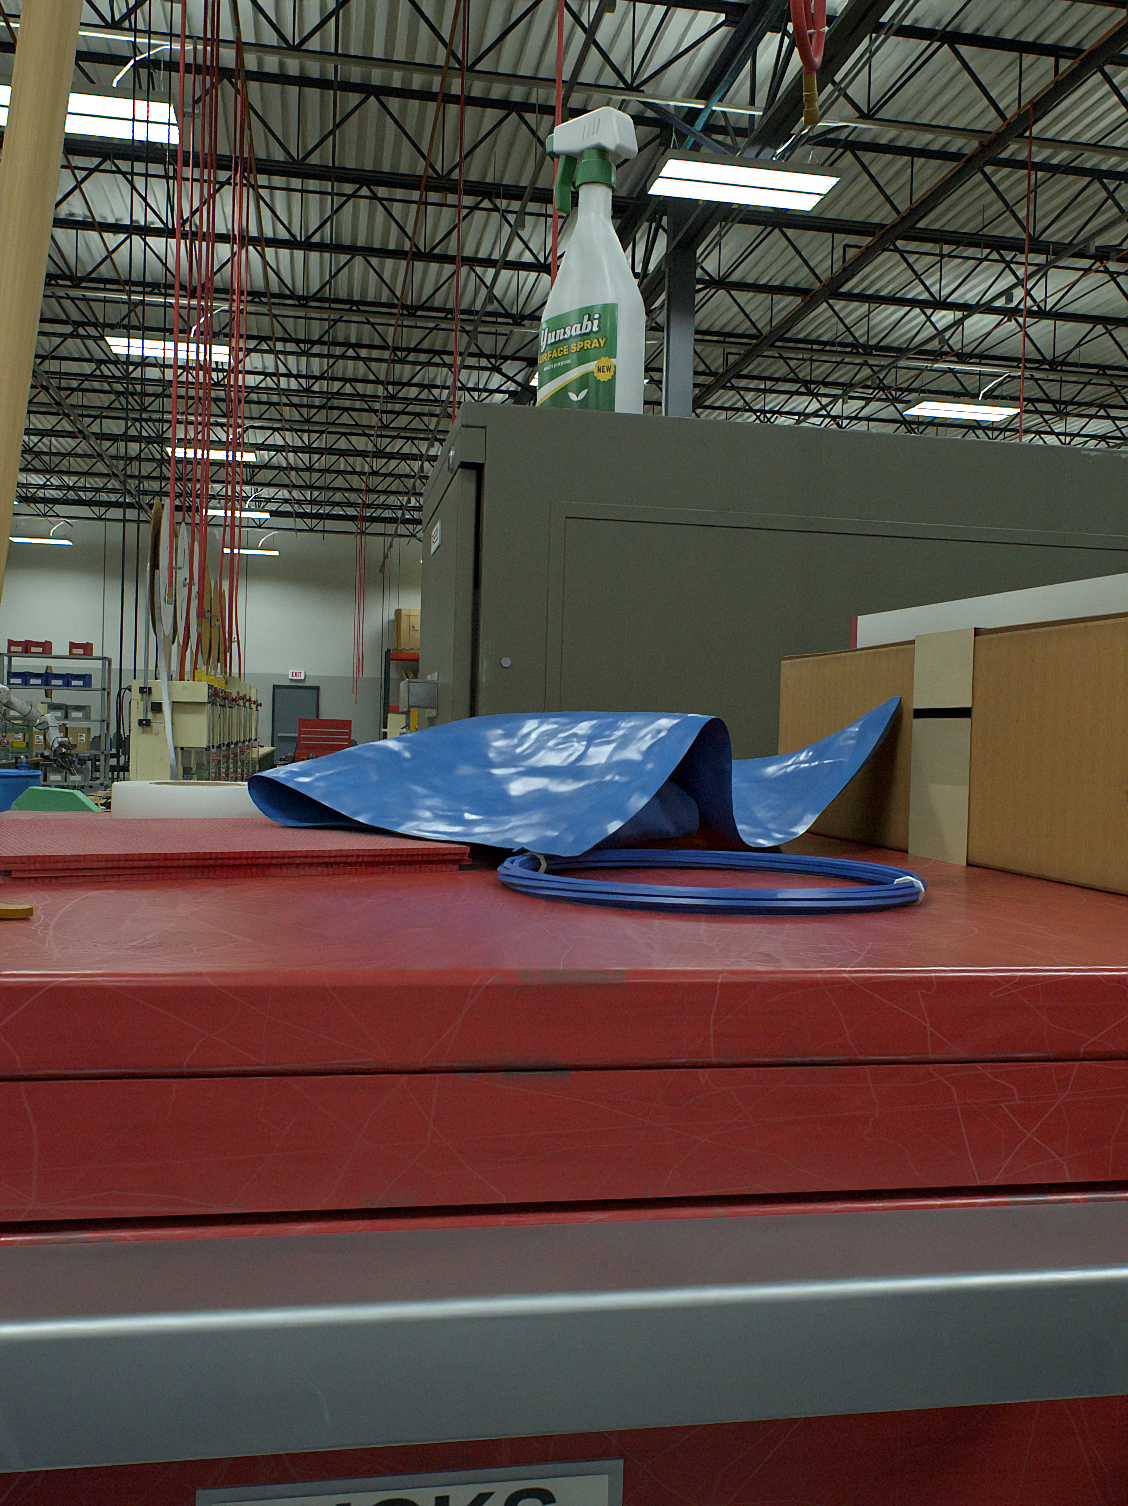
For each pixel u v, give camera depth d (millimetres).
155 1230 251
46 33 596
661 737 477
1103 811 434
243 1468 254
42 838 431
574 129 1131
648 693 1036
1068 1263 252
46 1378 215
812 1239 260
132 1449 218
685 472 1037
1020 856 482
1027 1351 247
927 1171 279
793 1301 238
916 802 558
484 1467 262
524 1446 264
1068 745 454
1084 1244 262
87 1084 248
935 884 446
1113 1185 291
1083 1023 285
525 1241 255
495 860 486
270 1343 221
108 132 8549
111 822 507
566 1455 266
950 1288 244
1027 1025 282
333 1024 256
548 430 1017
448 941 296
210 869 403
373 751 527
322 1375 223
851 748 563
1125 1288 250
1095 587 492
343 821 518
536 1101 263
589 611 1026
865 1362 241
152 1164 250
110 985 248
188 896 360
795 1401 238
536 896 382
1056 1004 283
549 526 1019
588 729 508
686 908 353
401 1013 258
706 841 537
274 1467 255
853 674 623
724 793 501
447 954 279
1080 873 446
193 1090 251
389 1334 225
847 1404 240
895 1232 265
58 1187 247
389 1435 225
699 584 1041
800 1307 238
